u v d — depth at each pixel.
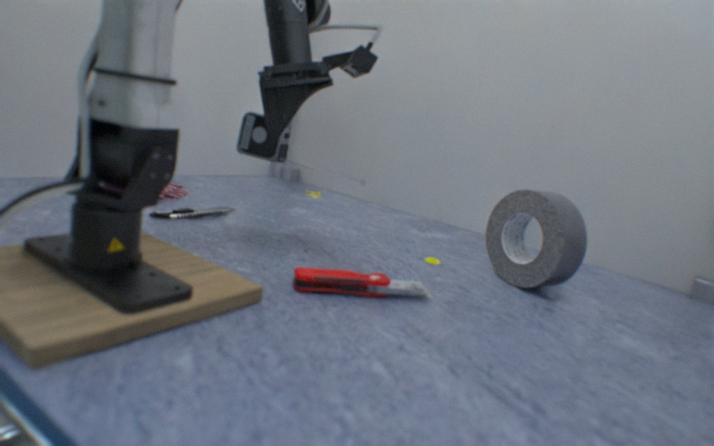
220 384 0.376
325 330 0.493
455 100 1.112
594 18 0.943
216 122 1.215
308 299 0.563
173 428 0.320
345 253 0.768
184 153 1.163
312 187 1.330
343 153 1.297
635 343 0.604
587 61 0.956
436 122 1.141
